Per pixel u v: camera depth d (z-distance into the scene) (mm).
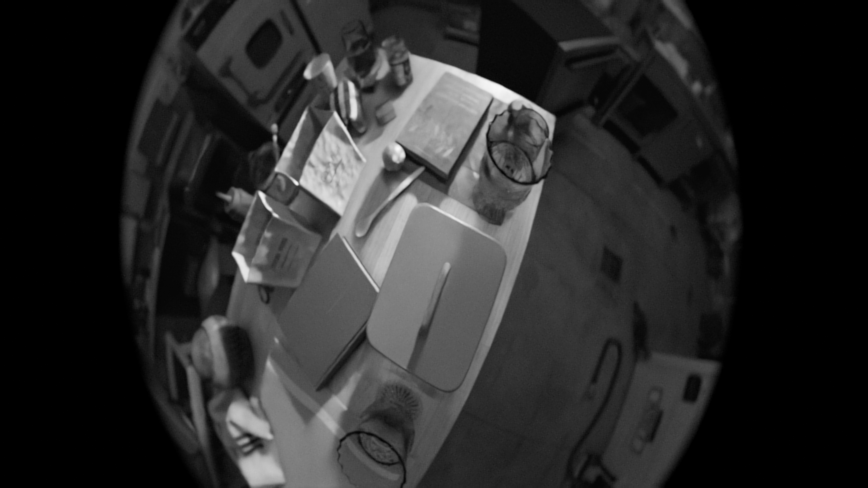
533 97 817
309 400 328
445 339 262
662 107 814
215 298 658
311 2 930
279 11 732
